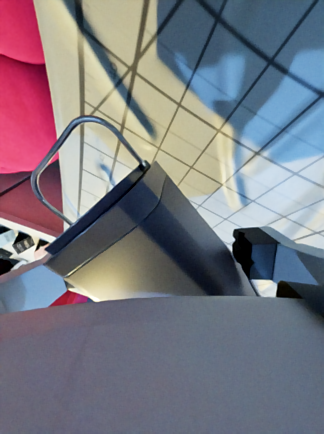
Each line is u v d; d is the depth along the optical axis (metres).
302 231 0.126
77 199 0.167
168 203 0.051
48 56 0.090
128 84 0.086
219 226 0.143
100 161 0.124
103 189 0.146
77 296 1.353
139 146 0.107
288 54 0.069
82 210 0.179
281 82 0.074
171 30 0.071
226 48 0.071
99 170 0.131
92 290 0.057
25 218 0.751
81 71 0.088
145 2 0.069
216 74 0.075
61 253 0.050
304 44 0.067
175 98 0.084
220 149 0.096
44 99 0.480
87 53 0.083
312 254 0.056
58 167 1.059
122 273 0.052
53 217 0.797
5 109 0.454
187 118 0.089
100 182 0.140
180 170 0.112
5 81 0.424
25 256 1.017
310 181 0.099
